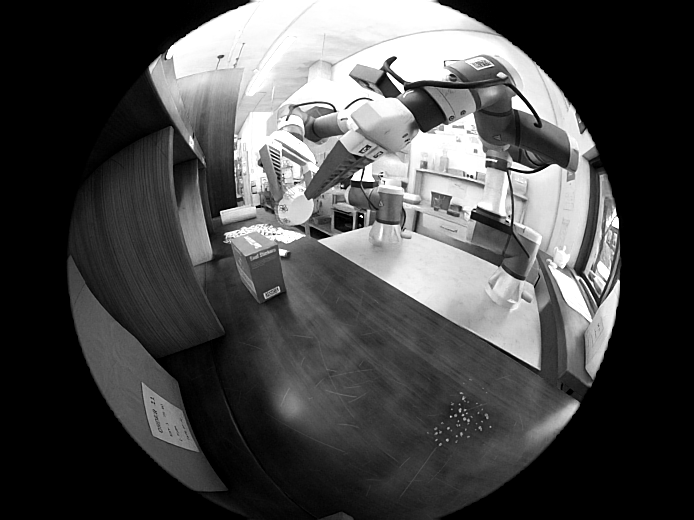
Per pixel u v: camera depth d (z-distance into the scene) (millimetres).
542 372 268
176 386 106
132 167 57
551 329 378
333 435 116
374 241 599
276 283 305
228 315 255
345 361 204
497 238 306
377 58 1218
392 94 121
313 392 163
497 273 345
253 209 793
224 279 346
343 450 99
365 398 158
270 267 284
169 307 143
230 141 675
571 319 132
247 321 251
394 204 531
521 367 138
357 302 308
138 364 55
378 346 226
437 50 623
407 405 144
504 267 320
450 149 1320
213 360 174
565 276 302
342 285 352
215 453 57
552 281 291
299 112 306
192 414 90
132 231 84
